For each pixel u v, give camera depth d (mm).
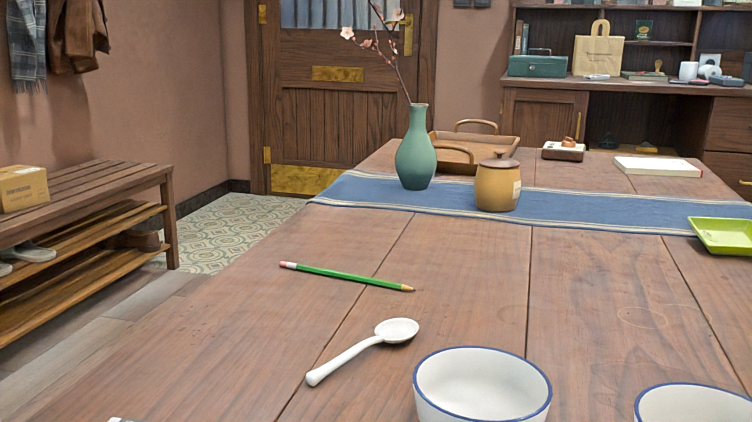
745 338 599
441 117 3342
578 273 748
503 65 3184
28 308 2000
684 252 824
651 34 2959
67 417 462
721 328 618
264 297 667
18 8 2055
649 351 572
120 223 2293
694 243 859
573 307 658
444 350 460
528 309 654
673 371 540
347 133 3517
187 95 3241
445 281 717
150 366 532
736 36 2872
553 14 3043
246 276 720
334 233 871
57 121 2373
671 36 2940
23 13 2024
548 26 3064
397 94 3368
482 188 973
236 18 3475
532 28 3085
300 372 527
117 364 534
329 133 3545
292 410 476
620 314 644
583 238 870
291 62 3469
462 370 467
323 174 3612
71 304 2036
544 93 2610
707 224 872
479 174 978
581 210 998
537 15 3062
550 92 2603
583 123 2605
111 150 2694
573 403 491
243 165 3728
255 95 3562
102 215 2391
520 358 451
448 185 1134
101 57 2578
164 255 2771
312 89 3495
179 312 630
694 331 611
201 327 600
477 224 922
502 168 954
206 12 3348
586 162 1350
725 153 2500
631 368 543
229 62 3562
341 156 3566
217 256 2774
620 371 538
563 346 578
